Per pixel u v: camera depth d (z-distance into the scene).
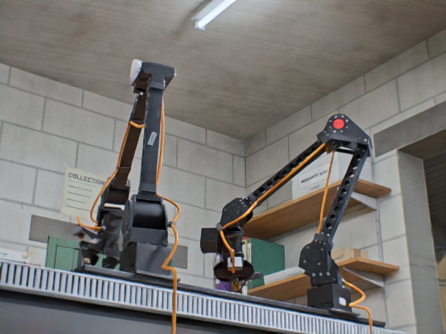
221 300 1.497
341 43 3.764
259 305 1.621
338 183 3.547
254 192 2.018
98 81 4.133
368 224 3.737
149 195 1.584
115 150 4.216
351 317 1.809
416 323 3.327
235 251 1.965
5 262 1.218
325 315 1.757
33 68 3.999
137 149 4.316
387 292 3.515
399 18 3.555
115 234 1.938
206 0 3.397
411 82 3.742
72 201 3.924
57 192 3.889
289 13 3.516
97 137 4.171
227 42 3.755
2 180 3.720
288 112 4.490
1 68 3.944
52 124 4.017
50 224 3.795
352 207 3.866
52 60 3.921
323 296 1.811
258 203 2.006
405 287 3.432
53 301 1.295
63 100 4.115
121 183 1.937
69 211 3.892
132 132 1.844
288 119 4.541
